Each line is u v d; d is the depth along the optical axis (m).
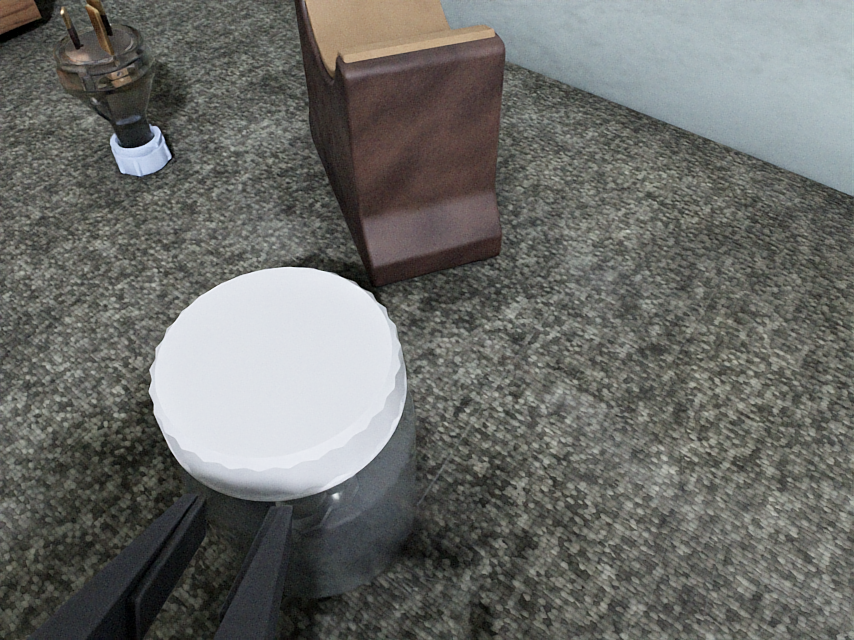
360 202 0.257
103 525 0.215
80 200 0.317
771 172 0.332
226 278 0.284
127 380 0.251
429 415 0.242
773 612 0.198
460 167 0.261
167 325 0.268
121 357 0.258
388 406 0.152
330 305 0.163
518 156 0.339
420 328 0.267
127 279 0.284
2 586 0.202
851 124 0.305
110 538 0.212
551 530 0.215
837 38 0.286
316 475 0.143
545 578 0.205
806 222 0.309
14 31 0.423
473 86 0.236
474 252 0.284
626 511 0.219
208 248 0.296
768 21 0.299
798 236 0.303
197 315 0.161
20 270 0.287
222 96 0.373
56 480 0.225
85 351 0.259
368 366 0.151
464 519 0.217
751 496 0.222
